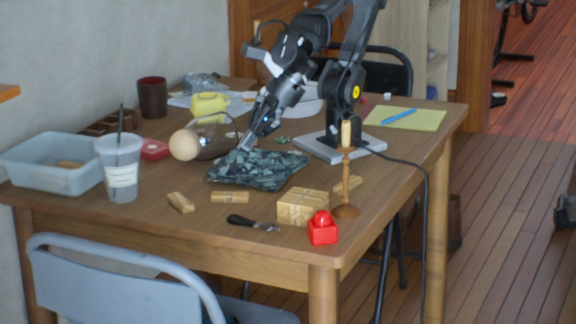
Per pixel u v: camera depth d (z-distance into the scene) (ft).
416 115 7.832
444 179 8.193
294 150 7.219
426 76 13.041
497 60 17.401
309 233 5.874
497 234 11.237
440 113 7.864
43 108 7.338
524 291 10.025
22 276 6.973
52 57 7.355
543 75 16.818
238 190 6.591
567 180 12.628
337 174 6.811
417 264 10.609
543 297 9.905
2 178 7.016
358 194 6.489
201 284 5.362
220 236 5.963
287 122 7.818
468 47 13.888
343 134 6.009
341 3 6.755
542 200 12.074
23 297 7.425
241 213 6.253
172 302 5.465
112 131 7.352
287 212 6.060
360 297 9.981
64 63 7.500
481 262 10.620
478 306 9.769
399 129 7.616
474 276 10.336
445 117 7.849
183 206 6.254
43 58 7.258
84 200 6.492
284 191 6.560
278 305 9.869
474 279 10.277
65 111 7.593
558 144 13.808
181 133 6.894
